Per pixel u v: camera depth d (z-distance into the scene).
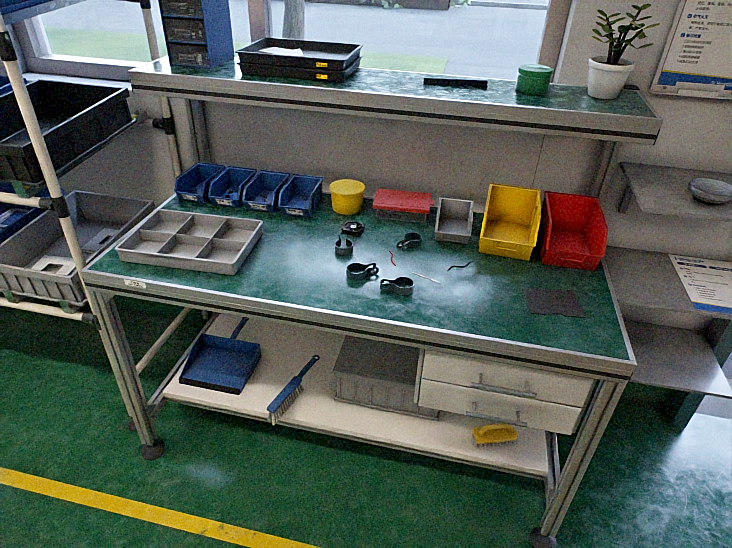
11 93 1.575
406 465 1.777
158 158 1.910
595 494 1.705
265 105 1.370
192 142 1.782
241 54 1.374
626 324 1.816
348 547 1.539
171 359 2.169
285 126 1.723
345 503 1.655
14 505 1.619
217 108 1.743
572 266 1.405
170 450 1.800
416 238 1.517
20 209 1.999
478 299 1.285
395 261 1.418
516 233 1.556
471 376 1.251
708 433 1.925
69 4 1.403
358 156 1.724
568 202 1.524
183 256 1.334
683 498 1.702
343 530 1.581
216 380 1.806
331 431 1.679
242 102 1.380
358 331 1.235
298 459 1.785
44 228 1.781
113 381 2.058
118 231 1.694
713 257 1.641
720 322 1.710
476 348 1.182
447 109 1.268
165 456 1.780
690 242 1.631
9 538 1.533
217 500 1.651
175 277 1.327
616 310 1.263
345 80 1.380
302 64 1.353
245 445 1.826
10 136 1.592
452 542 1.560
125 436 1.844
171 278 1.323
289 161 1.793
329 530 1.580
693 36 1.318
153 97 1.774
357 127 1.668
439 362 1.249
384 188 1.768
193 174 1.740
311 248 1.462
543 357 1.153
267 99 1.359
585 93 1.338
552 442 1.658
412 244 1.475
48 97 1.698
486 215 1.414
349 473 1.745
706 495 1.713
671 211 1.278
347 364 1.678
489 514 1.637
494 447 1.610
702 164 1.494
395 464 1.779
